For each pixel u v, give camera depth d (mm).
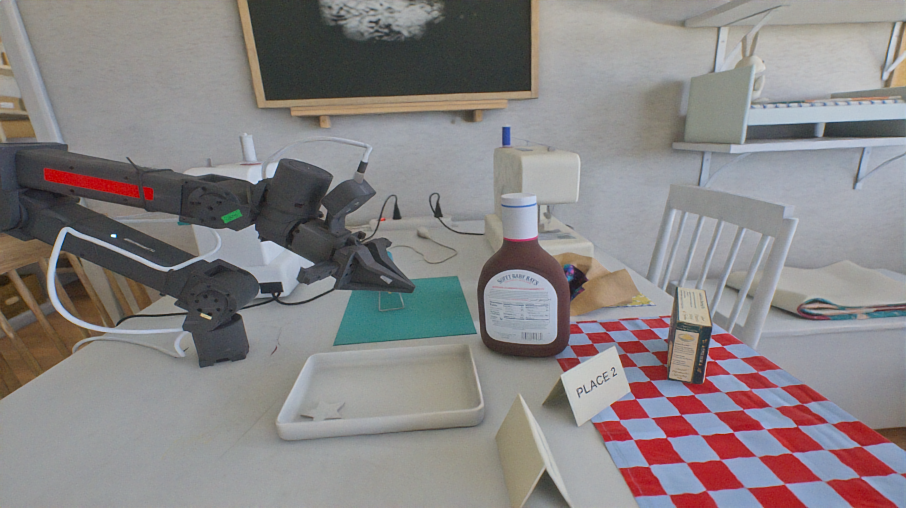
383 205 1255
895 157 1342
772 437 398
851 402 1217
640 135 1369
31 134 2613
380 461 390
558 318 524
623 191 1425
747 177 1439
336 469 383
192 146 1287
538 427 400
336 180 1349
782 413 430
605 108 1335
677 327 467
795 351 1147
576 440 406
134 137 1268
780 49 1315
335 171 1340
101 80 1215
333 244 481
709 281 1464
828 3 1063
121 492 367
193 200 494
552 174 787
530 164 778
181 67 1218
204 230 733
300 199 493
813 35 1308
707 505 331
